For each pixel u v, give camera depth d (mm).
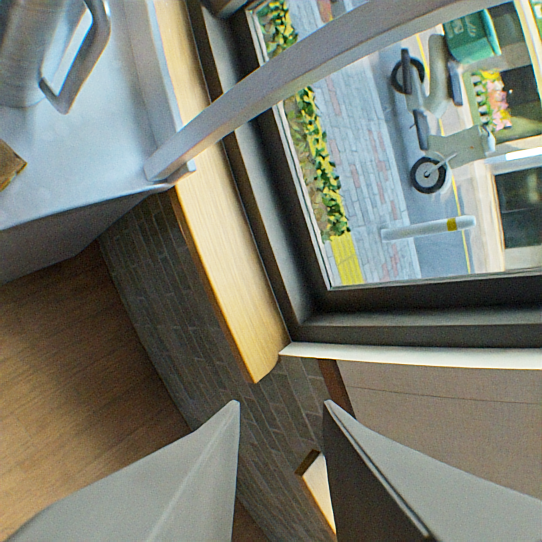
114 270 904
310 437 666
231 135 489
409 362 443
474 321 422
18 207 221
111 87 298
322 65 193
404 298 522
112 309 948
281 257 564
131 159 329
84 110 273
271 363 574
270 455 830
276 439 760
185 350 824
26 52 149
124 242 777
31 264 542
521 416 381
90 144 284
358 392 519
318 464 661
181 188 437
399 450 62
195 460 51
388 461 57
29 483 617
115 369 937
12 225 218
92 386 860
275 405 687
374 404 512
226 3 408
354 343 539
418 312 503
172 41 407
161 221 625
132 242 746
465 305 471
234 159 507
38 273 741
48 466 684
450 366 407
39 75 185
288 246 582
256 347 547
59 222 334
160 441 1040
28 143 224
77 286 849
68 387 791
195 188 458
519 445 400
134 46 308
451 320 444
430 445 488
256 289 557
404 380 458
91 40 150
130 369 983
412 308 524
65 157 261
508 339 396
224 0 407
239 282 525
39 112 229
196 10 416
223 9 419
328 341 570
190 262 625
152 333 921
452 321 441
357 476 61
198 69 456
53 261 675
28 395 678
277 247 557
